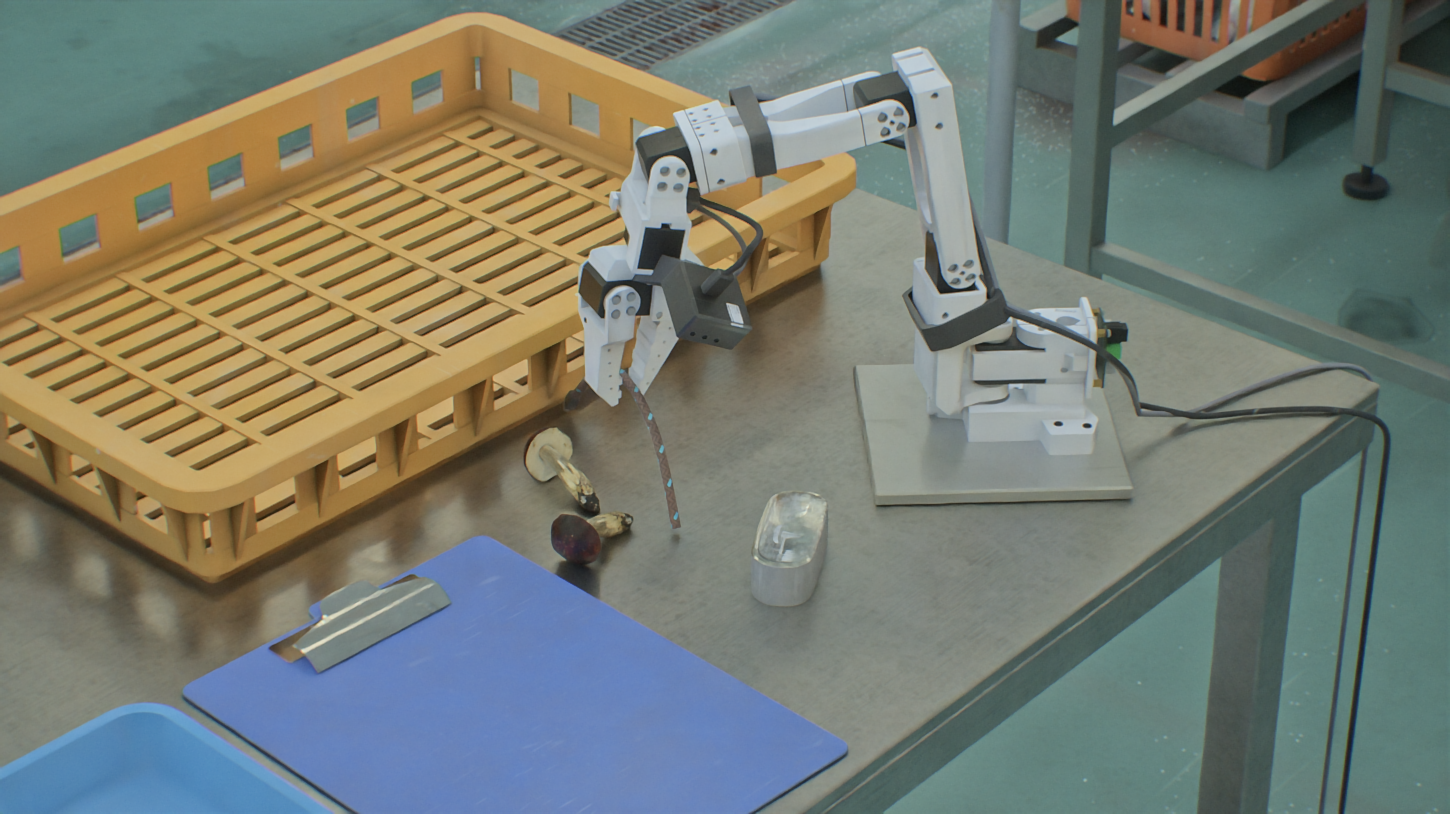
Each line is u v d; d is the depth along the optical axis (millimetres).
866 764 1738
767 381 2095
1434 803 3090
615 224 2276
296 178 2320
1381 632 3342
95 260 2202
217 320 2149
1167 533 1937
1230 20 4341
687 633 1844
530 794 1707
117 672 1809
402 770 1725
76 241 4099
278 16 4721
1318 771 3134
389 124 2373
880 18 4719
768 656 1824
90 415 1901
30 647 1830
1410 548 3481
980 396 2004
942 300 1943
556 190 2322
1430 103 4467
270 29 4680
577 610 1858
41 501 1966
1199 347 2135
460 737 1751
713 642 1836
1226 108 4288
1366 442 2107
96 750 1705
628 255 1887
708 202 1880
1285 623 2182
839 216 2300
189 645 1832
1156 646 3319
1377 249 4087
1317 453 2053
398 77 2362
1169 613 3371
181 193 2241
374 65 2339
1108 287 2208
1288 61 4294
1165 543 1929
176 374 2090
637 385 1953
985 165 3561
